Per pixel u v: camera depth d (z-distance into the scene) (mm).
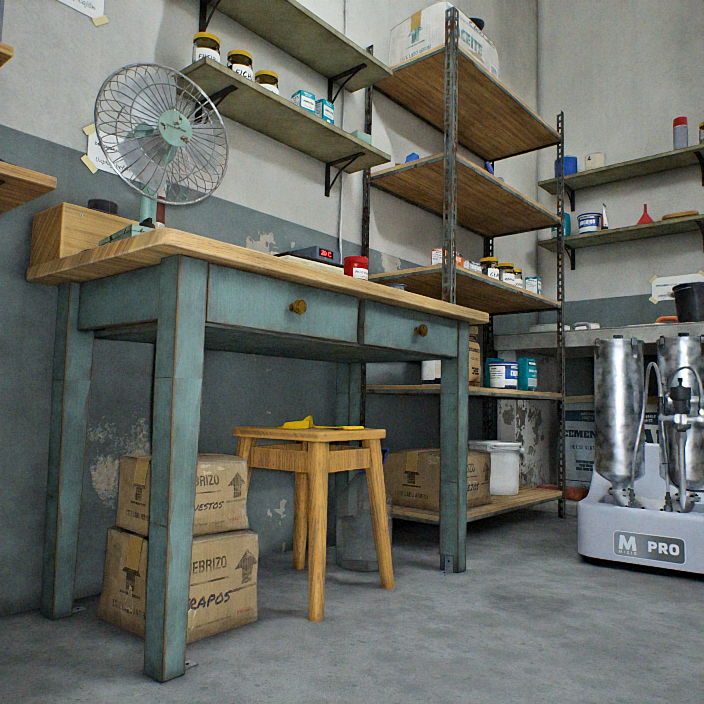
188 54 1785
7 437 1375
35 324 1429
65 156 1498
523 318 3419
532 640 1283
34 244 1411
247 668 1114
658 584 1728
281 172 2050
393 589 1614
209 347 1629
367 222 2343
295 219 2091
